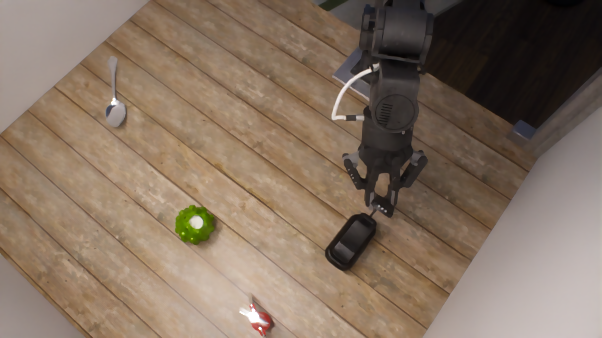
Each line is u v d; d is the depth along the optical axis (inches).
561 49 83.16
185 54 42.81
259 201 37.41
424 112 40.23
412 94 21.67
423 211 36.92
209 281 35.10
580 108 31.76
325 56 42.51
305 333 33.63
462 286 32.49
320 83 41.45
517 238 27.41
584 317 13.91
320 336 33.53
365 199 29.08
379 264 35.41
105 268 35.56
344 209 37.07
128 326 33.95
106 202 37.55
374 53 22.85
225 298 34.62
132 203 37.49
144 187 37.99
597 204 19.11
